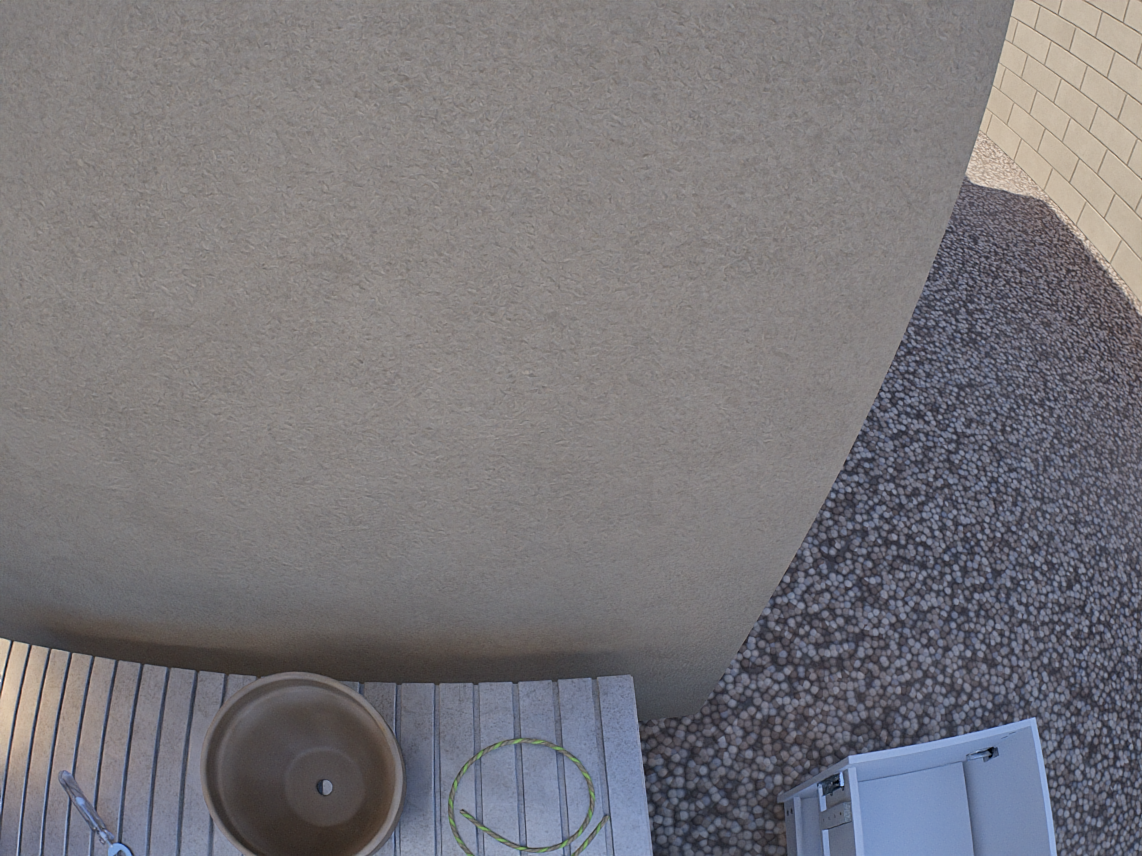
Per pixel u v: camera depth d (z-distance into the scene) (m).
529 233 0.499
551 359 0.600
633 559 0.888
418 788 0.803
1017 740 1.059
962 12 0.362
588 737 0.863
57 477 0.676
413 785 0.805
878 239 0.520
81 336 0.519
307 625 1.001
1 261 0.439
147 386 0.578
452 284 0.529
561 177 0.465
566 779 0.820
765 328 0.591
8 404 0.572
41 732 0.765
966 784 1.212
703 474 0.752
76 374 0.554
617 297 0.553
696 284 0.548
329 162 0.436
